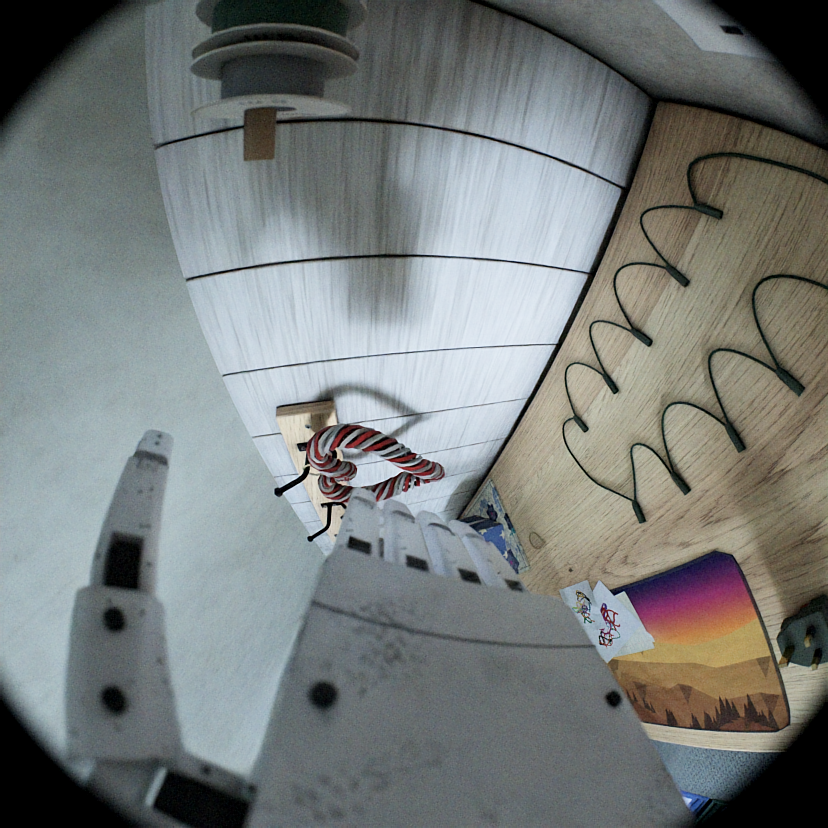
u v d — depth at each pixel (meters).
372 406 0.360
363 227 0.199
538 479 0.434
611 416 0.286
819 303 0.069
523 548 0.488
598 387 0.300
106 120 0.059
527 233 0.233
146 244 0.133
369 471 0.480
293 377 0.291
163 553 0.211
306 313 0.242
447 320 0.291
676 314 0.191
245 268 0.195
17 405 0.072
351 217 0.190
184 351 0.204
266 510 0.418
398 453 0.299
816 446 0.082
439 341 0.310
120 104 0.060
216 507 0.293
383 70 0.111
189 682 0.236
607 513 0.298
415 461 0.318
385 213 0.195
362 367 0.308
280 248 0.191
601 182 0.198
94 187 0.078
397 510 0.137
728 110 0.072
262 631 0.467
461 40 0.099
